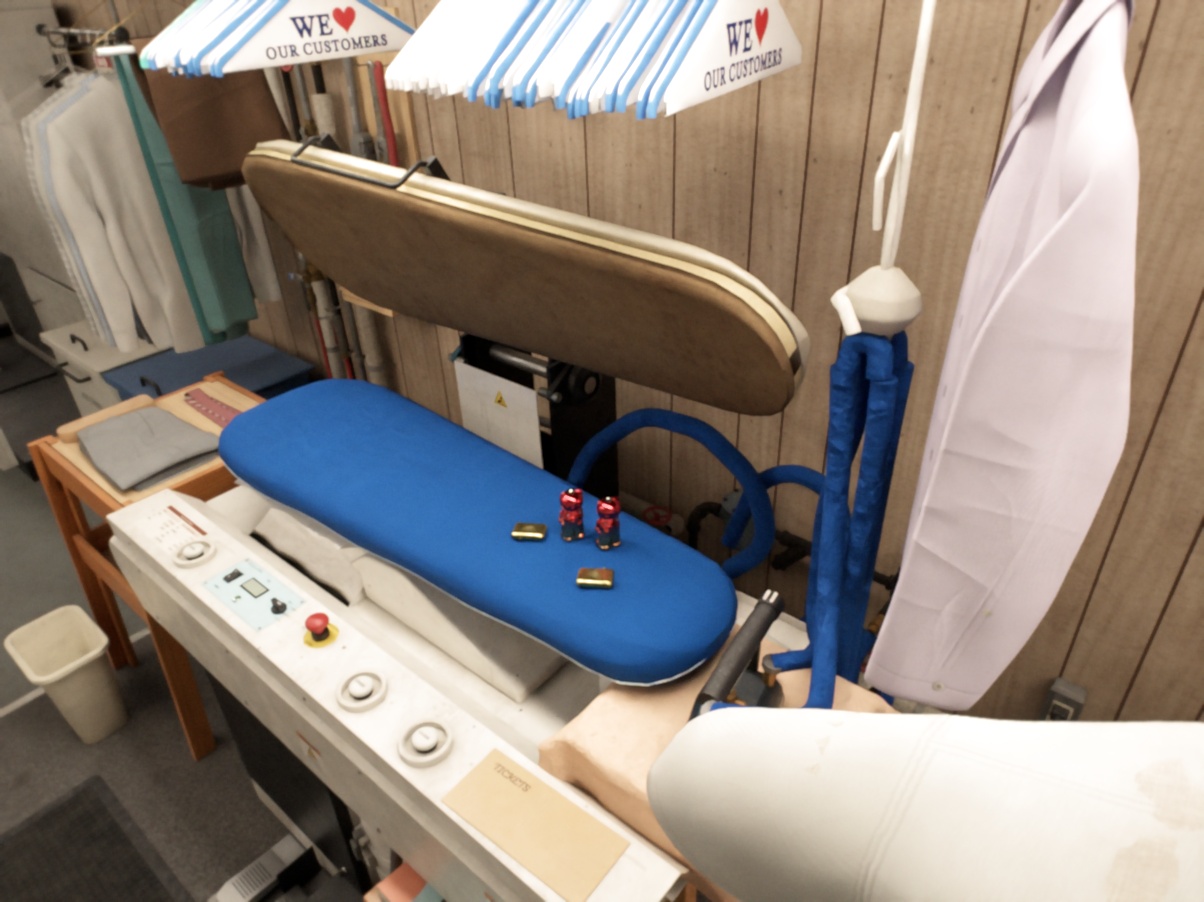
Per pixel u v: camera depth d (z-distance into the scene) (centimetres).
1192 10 98.7
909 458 150.4
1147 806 39.3
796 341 101.9
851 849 45.5
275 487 152.1
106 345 303.8
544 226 111.4
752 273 155.6
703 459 185.3
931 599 73.5
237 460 159.3
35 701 236.4
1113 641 139.5
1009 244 75.0
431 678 130.7
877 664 79.1
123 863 191.5
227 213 201.8
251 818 201.0
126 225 226.8
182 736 223.5
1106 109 55.9
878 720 50.7
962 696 78.2
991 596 71.8
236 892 179.8
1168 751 43.0
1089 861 38.2
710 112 146.9
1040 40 76.4
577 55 85.3
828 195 139.0
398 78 100.3
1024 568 69.6
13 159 315.1
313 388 181.0
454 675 136.6
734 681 100.1
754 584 191.8
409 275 151.2
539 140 176.8
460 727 118.6
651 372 124.5
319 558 161.2
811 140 136.8
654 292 104.3
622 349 124.3
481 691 133.3
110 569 209.9
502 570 125.0
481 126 186.6
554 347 138.3
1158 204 109.1
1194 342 113.1
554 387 158.3
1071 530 67.7
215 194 198.4
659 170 159.6
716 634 114.1
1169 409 118.7
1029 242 69.3
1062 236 56.5
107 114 211.8
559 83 84.0
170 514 168.3
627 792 103.1
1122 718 144.5
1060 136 64.8
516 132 180.3
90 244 217.7
